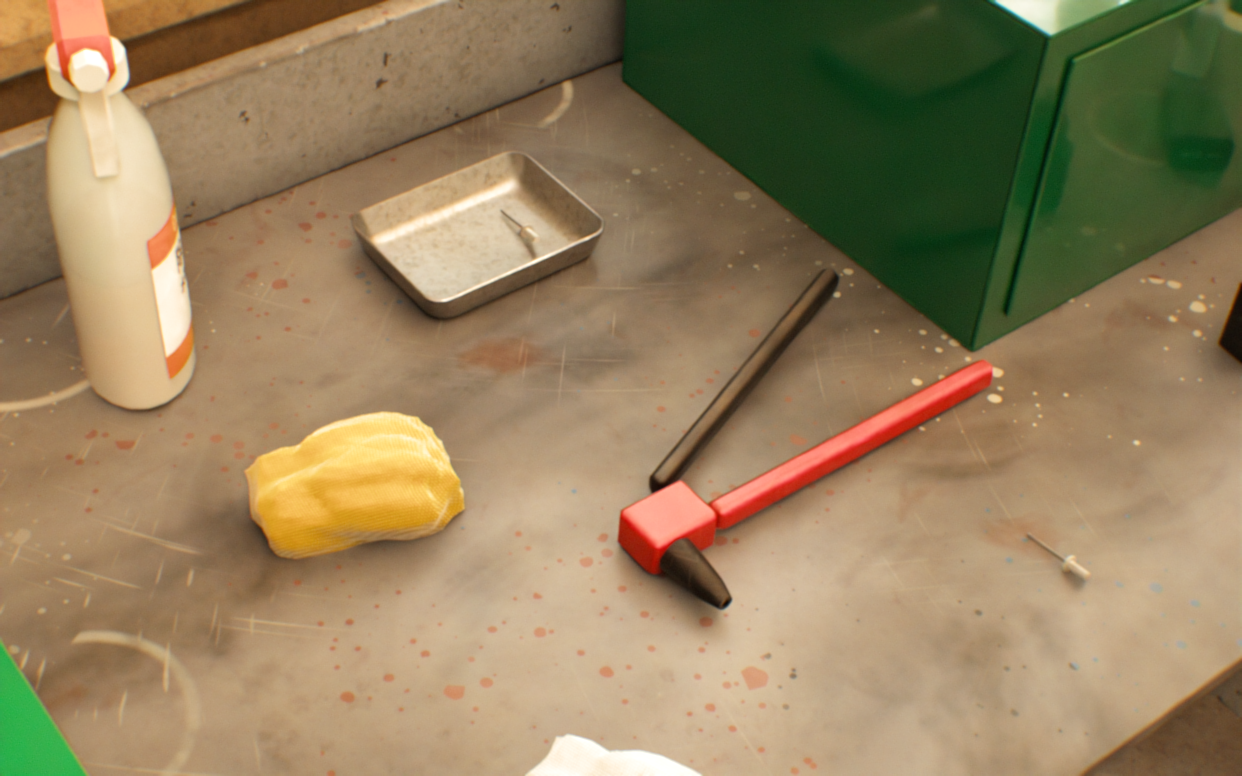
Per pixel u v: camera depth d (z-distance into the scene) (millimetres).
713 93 1183
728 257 1133
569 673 893
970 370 1040
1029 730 881
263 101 1107
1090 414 1044
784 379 1054
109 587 920
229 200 1136
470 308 1078
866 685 896
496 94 1228
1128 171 1056
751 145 1172
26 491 964
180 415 1011
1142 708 893
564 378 1046
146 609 911
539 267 1091
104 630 900
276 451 940
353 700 876
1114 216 1078
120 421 1005
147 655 890
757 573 946
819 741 871
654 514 937
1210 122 1084
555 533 960
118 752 848
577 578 938
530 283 1106
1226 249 1161
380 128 1180
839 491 991
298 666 889
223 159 1114
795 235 1152
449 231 1136
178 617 908
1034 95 952
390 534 938
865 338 1083
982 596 941
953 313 1076
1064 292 1105
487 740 862
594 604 926
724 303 1101
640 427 1020
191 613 910
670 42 1199
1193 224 1162
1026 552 965
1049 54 935
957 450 1018
